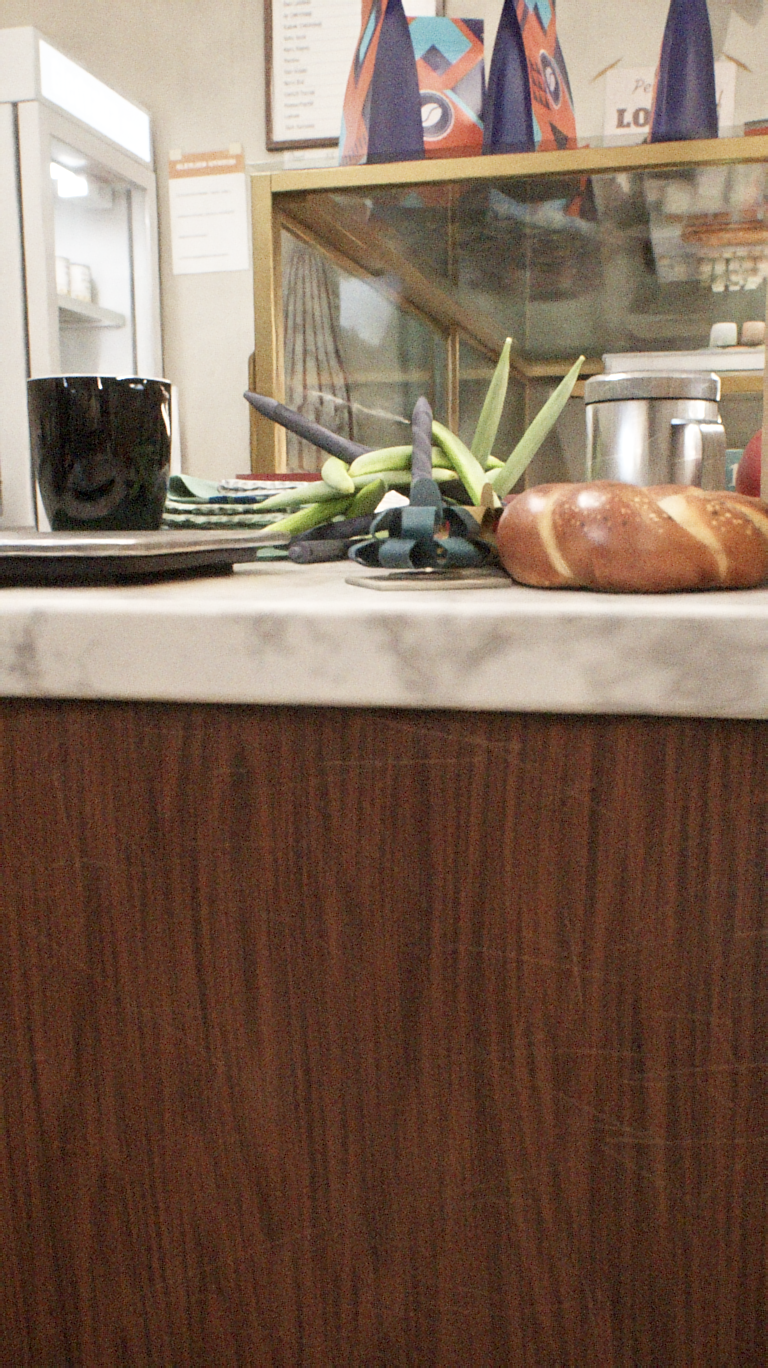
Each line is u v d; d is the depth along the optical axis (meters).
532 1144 0.386
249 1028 0.403
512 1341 0.397
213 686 0.379
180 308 3.283
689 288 2.050
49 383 0.693
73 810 0.407
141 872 0.405
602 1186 0.383
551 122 1.334
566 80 1.400
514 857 0.375
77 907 0.412
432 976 0.386
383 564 0.423
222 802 0.394
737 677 0.343
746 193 1.911
